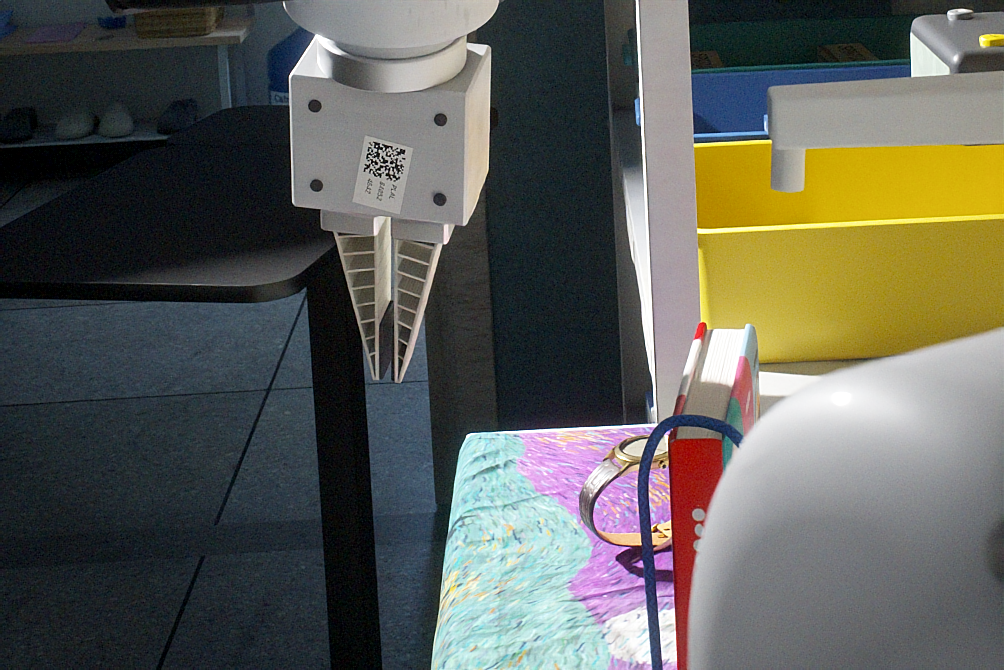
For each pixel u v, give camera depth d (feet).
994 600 0.725
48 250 6.701
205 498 11.680
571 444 4.409
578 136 10.568
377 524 11.181
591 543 3.902
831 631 0.822
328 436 8.420
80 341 14.691
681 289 4.599
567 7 10.457
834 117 2.135
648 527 2.694
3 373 14.085
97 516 11.518
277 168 7.699
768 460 0.861
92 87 20.231
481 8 2.861
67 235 6.879
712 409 2.762
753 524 0.868
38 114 20.268
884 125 2.132
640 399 8.066
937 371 0.809
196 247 6.637
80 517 11.519
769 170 5.648
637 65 6.876
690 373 2.887
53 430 12.920
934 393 0.788
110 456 12.416
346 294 8.308
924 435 0.773
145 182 7.584
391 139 2.948
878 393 0.809
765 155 5.644
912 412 0.785
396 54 2.872
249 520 11.333
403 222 3.040
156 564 10.836
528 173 10.597
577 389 10.790
